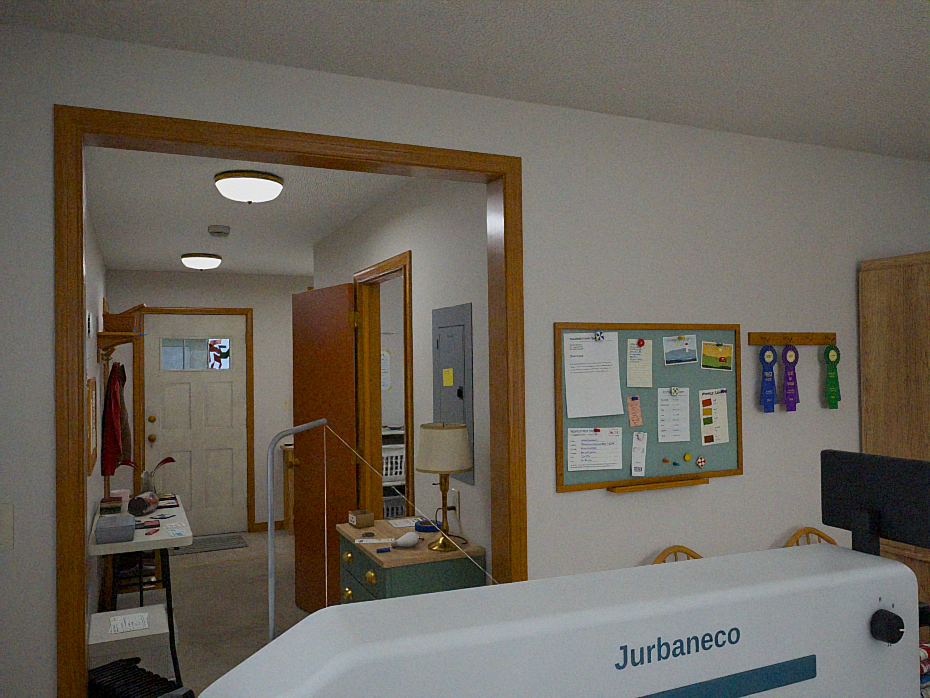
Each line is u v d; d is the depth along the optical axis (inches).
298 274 276.31
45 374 71.79
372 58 80.19
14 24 71.07
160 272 260.25
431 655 23.52
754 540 108.79
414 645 23.44
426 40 75.86
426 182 127.61
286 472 274.00
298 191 142.12
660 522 101.82
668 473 102.10
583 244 97.53
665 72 85.24
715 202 106.98
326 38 75.08
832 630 30.88
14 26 71.28
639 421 100.08
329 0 67.19
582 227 97.52
